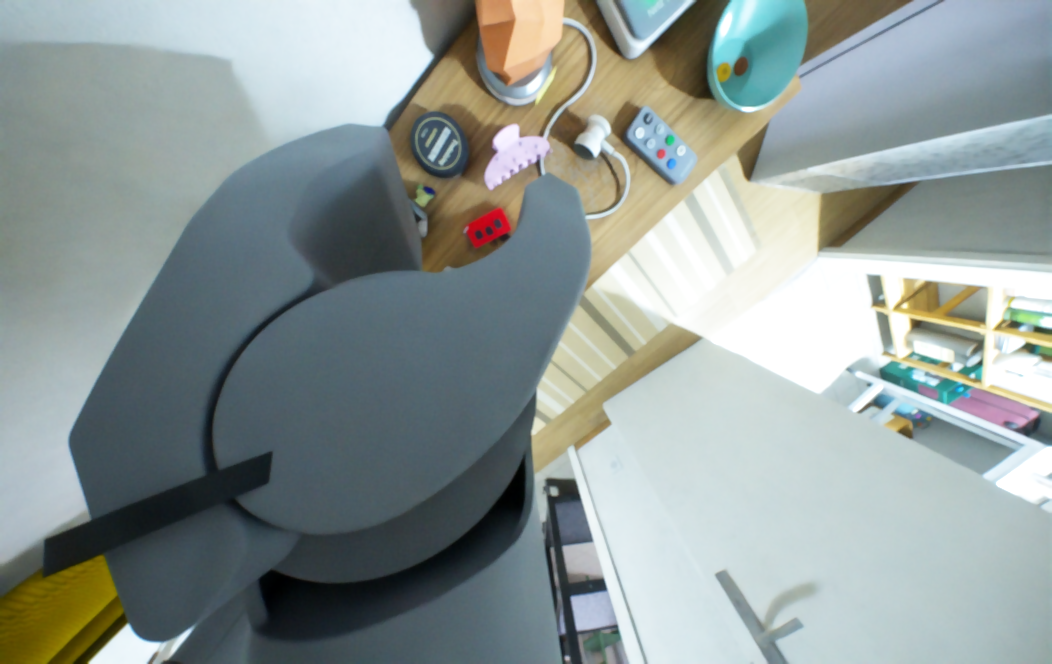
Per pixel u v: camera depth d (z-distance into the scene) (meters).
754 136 1.029
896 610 0.497
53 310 0.159
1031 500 1.163
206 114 0.155
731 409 1.041
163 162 0.155
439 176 0.299
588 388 1.494
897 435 0.683
